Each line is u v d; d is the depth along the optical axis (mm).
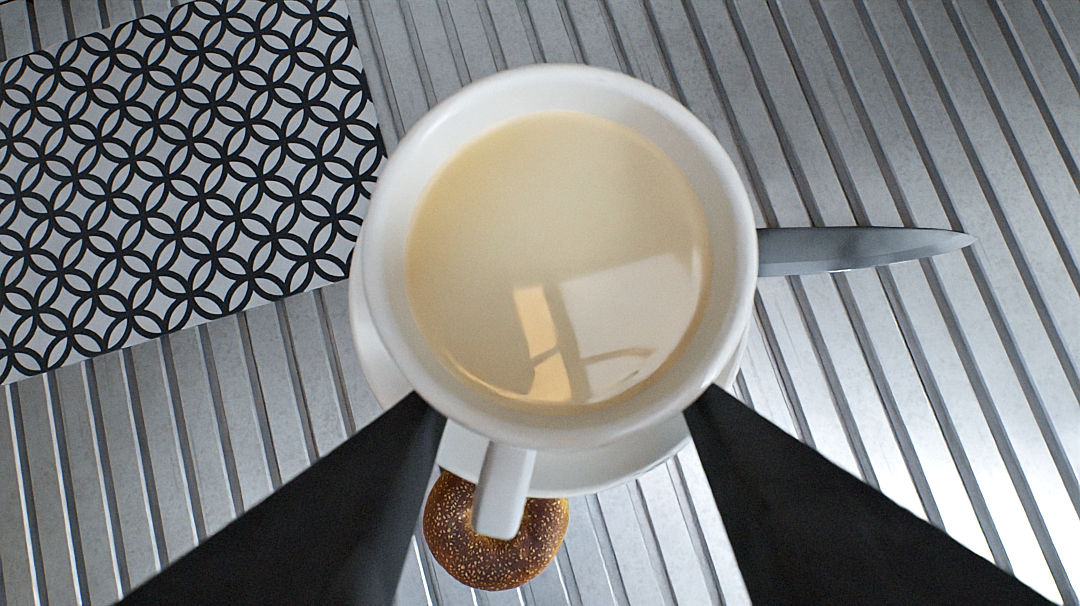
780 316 327
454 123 105
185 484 336
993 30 345
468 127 110
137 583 329
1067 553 299
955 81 341
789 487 73
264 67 370
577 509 319
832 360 322
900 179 335
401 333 98
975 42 344
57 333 352
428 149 105
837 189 336
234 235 354
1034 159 331
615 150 114
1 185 370
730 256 102
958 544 62
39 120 375
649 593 310
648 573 311
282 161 359
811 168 339
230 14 377
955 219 333
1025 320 318
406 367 95
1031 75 341
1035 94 342
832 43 356
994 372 315
